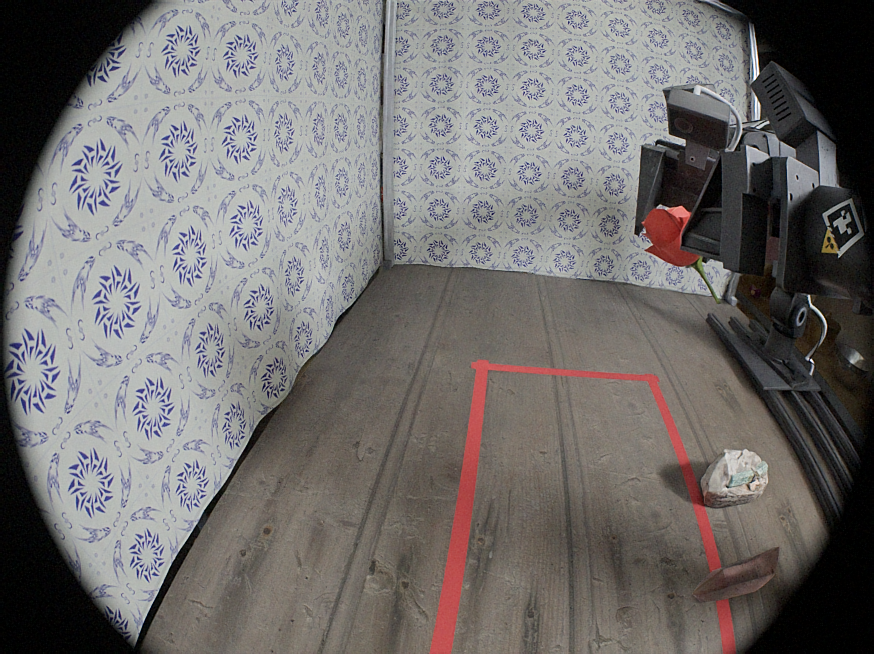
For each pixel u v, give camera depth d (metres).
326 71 0.509
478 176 0.876
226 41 0.277
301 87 0.450
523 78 0.740
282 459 0.425
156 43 0.183
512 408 0.520
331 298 0.685
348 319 0.730
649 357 0.631
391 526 0.357
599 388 0.557
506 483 0.408
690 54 0.617
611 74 0.697
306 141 0.499
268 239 0.447
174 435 0.305
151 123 0.220
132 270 0.242
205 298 0.348
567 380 0.575
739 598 0.231
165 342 0.291
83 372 0.194
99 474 0.202
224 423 0.390
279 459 0.424
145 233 0.249
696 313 0.798
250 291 0.430
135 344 0.254
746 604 0.221
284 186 0.475
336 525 0.353
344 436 0.467
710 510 0.343
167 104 0.230
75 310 0.183
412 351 0.639
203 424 0.349
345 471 0.417
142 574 0.223
